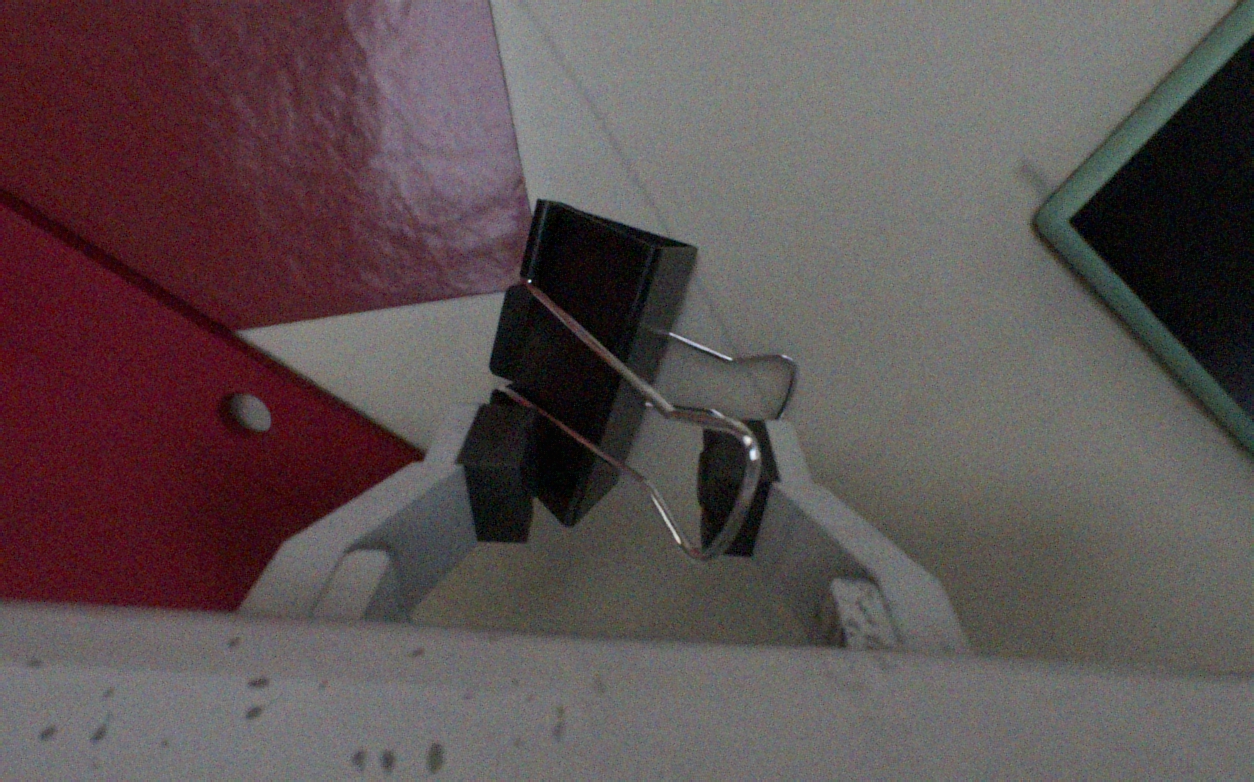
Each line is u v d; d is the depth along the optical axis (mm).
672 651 51
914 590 65
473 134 97
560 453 98
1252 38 89
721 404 118
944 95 99
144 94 94
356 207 101
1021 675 50
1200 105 92
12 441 110
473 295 108
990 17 95
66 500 115
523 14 92
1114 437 123
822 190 103
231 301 106
